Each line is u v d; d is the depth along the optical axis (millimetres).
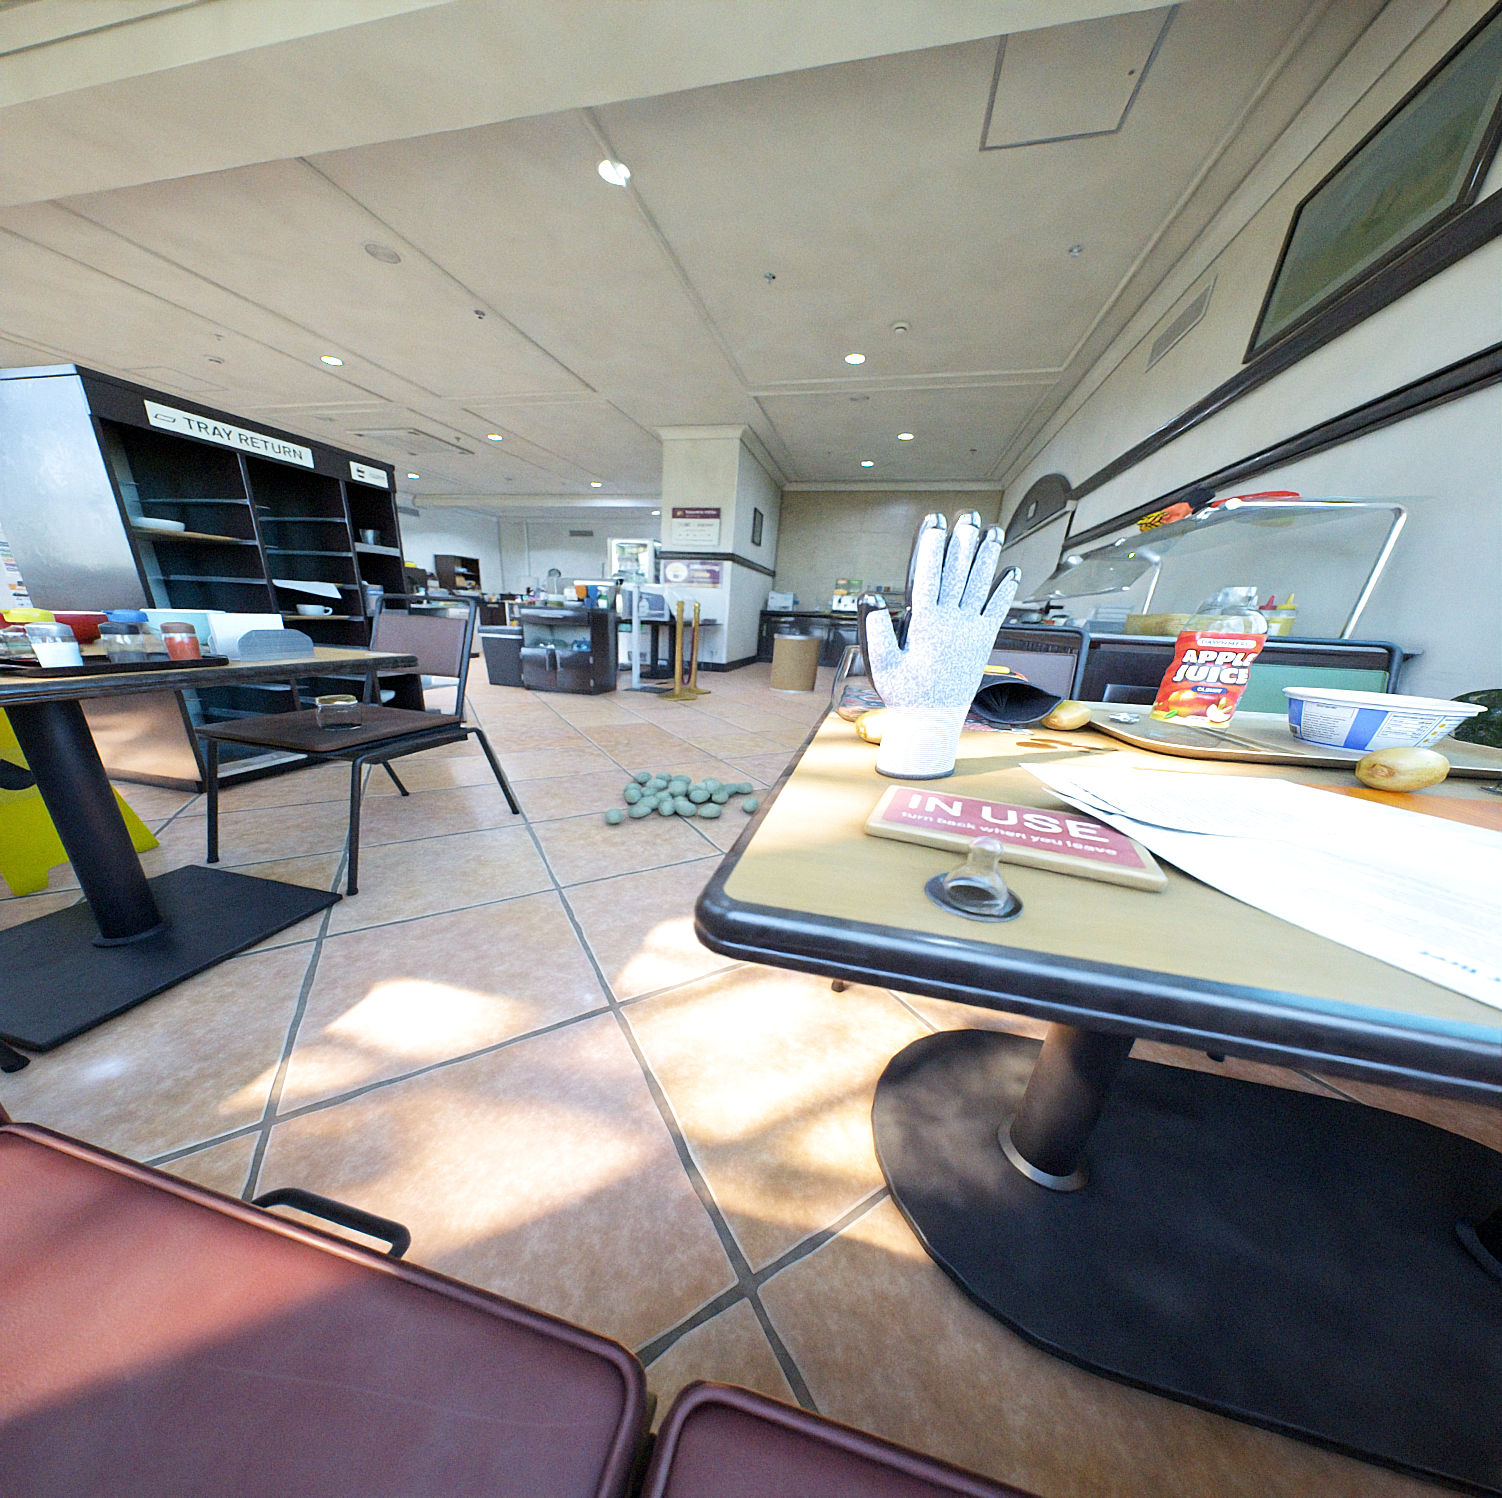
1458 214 1299
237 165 2076
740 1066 799
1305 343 1703
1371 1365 488
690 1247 569
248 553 1774
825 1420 228
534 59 1616
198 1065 756
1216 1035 176
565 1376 234
